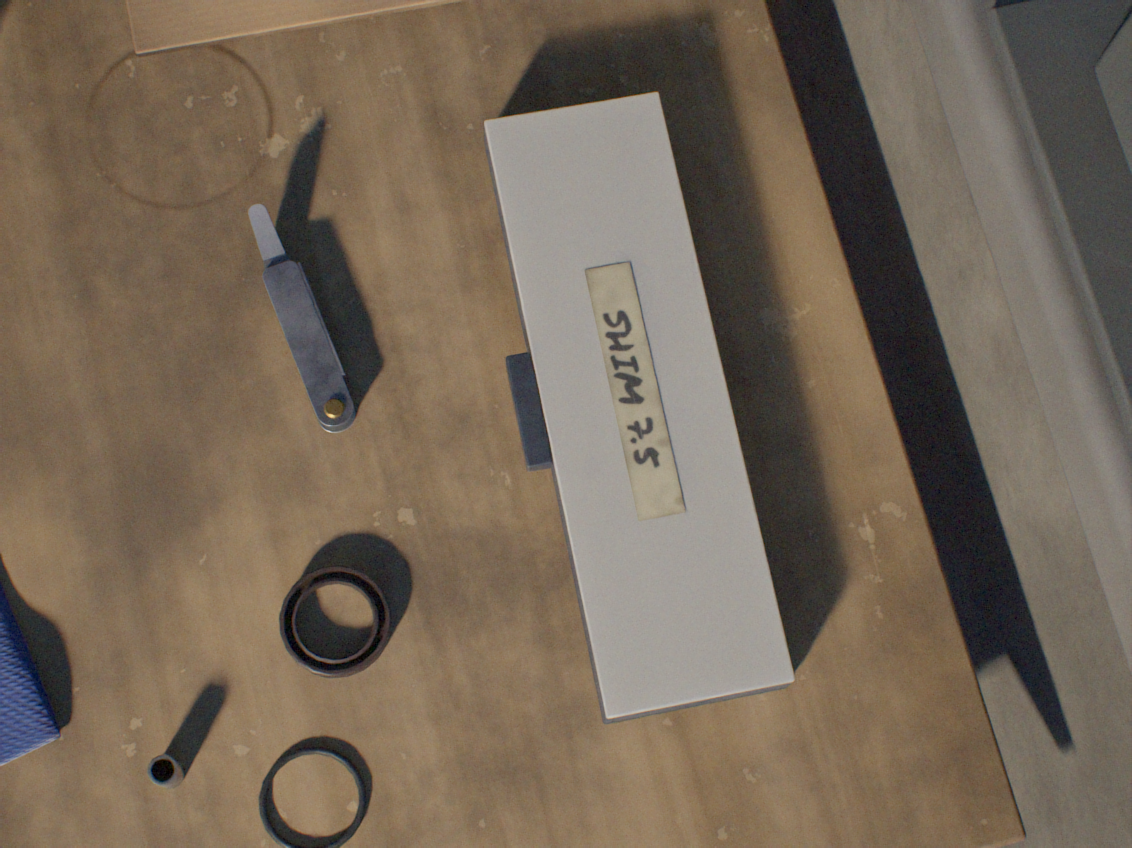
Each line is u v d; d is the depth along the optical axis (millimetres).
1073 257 552
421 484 633
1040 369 575
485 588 625
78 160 657
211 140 662
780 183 669
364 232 656
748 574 611
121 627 615
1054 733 656
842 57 715
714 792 611
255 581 621
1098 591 582
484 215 660
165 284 647
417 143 666
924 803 613
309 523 627
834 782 614
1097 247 552
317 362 633
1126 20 540
